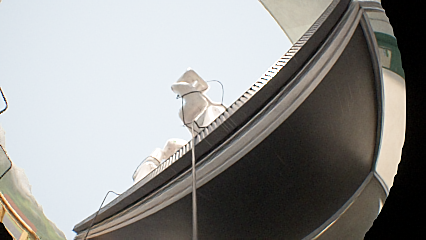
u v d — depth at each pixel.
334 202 0.502
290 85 0.297
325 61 0.259
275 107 0.286
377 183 0.348
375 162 0.401
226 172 0.387
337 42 0.232
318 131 0.351
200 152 0.351
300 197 0.442
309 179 0.411
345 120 0.340
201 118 0.689
